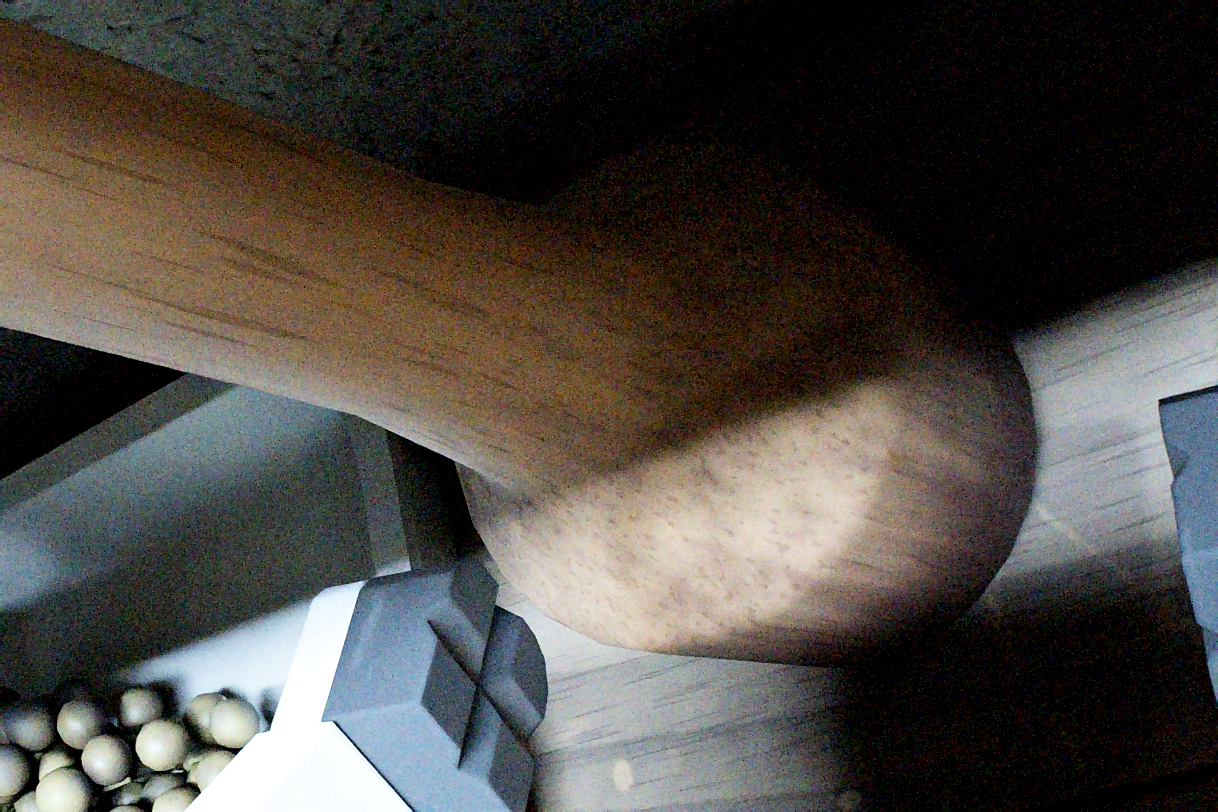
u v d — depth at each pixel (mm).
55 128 149
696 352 214
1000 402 251
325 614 140
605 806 334
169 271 163
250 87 334
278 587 404
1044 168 276
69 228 153
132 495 419
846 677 297
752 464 218
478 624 135
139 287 162
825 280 220
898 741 288
